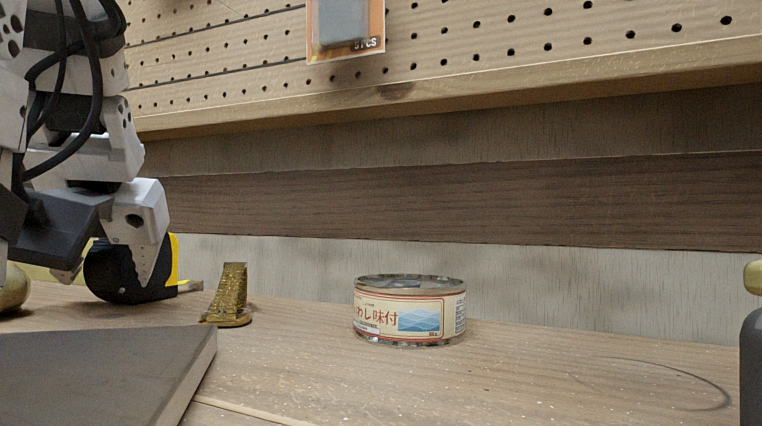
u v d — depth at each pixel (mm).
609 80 252
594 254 287
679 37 242
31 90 218
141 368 147
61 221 206
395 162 351
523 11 279
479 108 316
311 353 217
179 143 458
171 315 300
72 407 115
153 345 175
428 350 227
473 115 325
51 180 254
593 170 288
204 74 398
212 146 438
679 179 267
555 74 263
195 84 403
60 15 171
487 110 321
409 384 177
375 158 359
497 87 278
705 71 235
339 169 372
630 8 253
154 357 159
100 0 178
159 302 349
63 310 310
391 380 181
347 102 325
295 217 389
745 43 224
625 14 254
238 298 341
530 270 303
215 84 392
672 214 268
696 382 187
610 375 194
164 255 359
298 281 387
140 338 185
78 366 148
